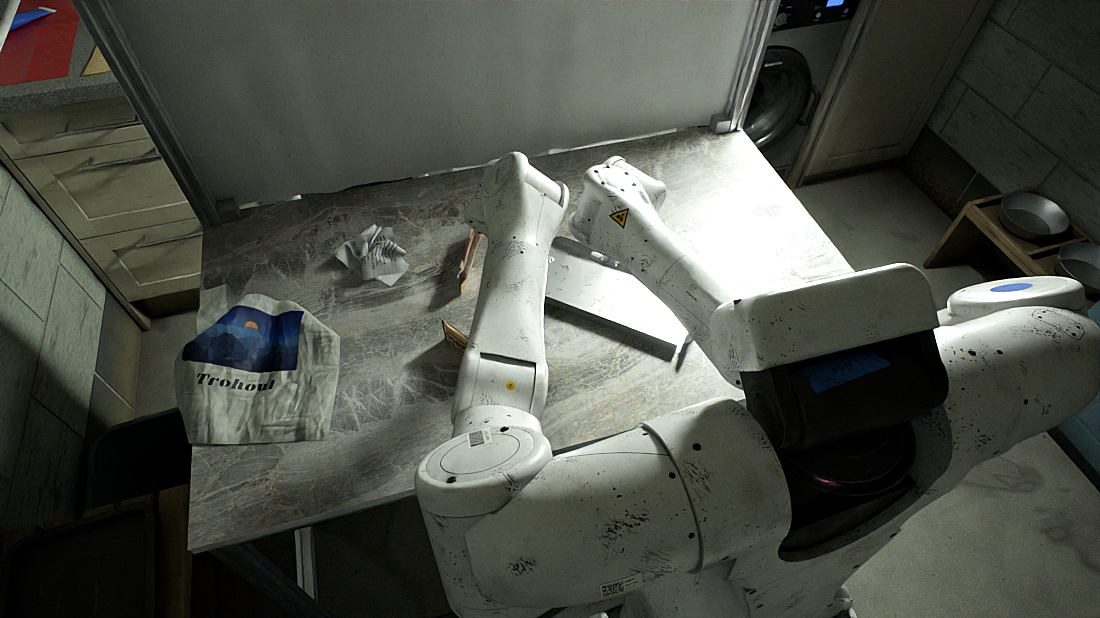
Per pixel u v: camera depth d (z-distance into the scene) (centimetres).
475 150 151.7
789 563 45.3
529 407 65.2
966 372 42.6
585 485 37.7
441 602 164.8
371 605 164.1
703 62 152.3
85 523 127.1
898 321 39.1
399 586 167.1
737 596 50.5
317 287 130.8
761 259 137.7
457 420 60.6
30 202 168.2
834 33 213.6
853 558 50.7
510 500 38.4
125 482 171.8
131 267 196.0
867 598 167.2
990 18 222.2
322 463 107.0
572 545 36.3
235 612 150.0
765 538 39.3
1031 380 43.3
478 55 133.5
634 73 148.6
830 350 38.5
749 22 146.0
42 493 144.8
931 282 236.2
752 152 160.6
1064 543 177.0
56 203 171.9
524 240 76.7
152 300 215.5
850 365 39.1
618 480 37.8
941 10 214.9
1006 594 168.4
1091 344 45.7
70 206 173.8
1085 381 44.6
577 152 159.4
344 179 147.7
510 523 37.3
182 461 184.9
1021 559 174.1
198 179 132.3
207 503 102.4
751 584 46.0
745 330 38.8
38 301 161.1
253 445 108.8
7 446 137.1
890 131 255.6
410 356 120.6
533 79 141.9
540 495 37.8
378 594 165.8
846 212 259.0
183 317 220.4
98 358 183.5
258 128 131.9
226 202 140.8
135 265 195.9
